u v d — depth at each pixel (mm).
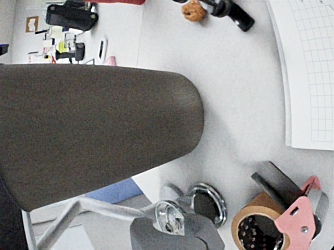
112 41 577
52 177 153
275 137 213
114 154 200
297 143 172
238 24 217
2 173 111
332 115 132
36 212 1538
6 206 243
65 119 155
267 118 220
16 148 120
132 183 1852
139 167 249
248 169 254
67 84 166
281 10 153
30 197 145
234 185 278
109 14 578
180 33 323
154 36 388
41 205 175
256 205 189
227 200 293
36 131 134
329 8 101
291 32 153
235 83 253
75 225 1607
